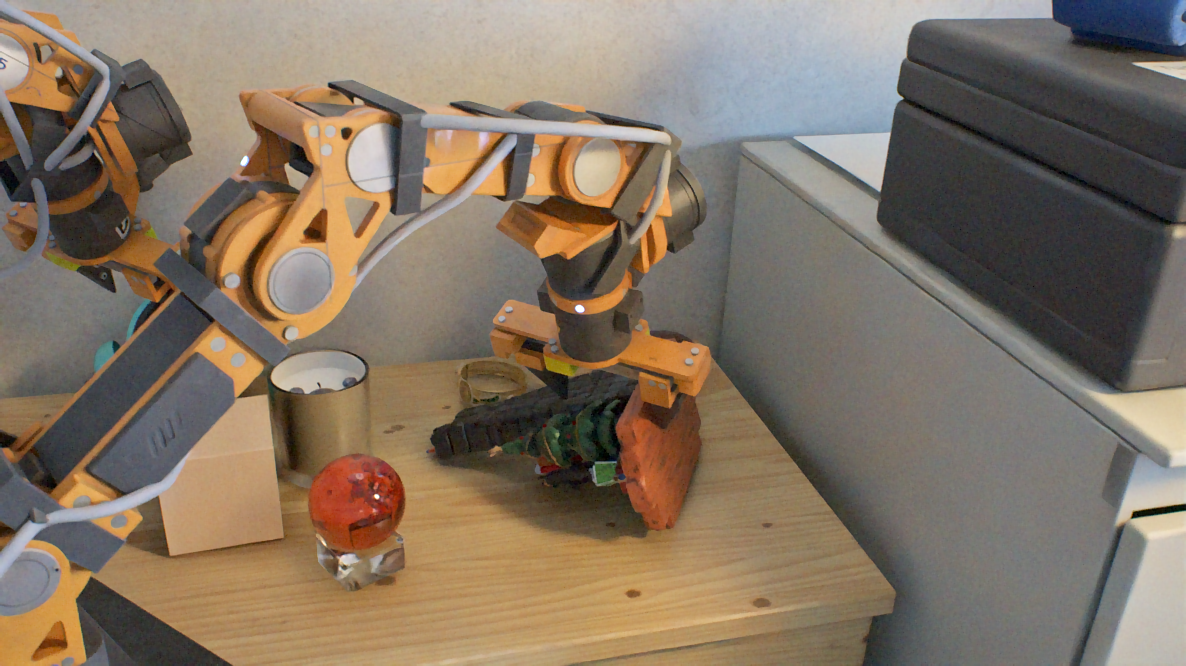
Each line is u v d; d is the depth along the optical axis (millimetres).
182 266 541
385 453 926
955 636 759
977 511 720
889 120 1110
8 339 978
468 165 590
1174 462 553
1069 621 638
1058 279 636
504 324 794
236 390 556
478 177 587
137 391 534
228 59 918
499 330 797
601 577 785
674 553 814
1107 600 609
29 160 705
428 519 842
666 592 773
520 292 1091
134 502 528
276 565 784
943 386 747
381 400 1009
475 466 913
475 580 777
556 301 724
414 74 964
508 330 794
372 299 1053
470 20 955
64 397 993
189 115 930
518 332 790
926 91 754
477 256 1061
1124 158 577
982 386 703
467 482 890
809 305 941
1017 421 670
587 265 690
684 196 725
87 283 974
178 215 967
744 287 1081
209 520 784
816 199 912
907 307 784
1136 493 586
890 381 817
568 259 688
